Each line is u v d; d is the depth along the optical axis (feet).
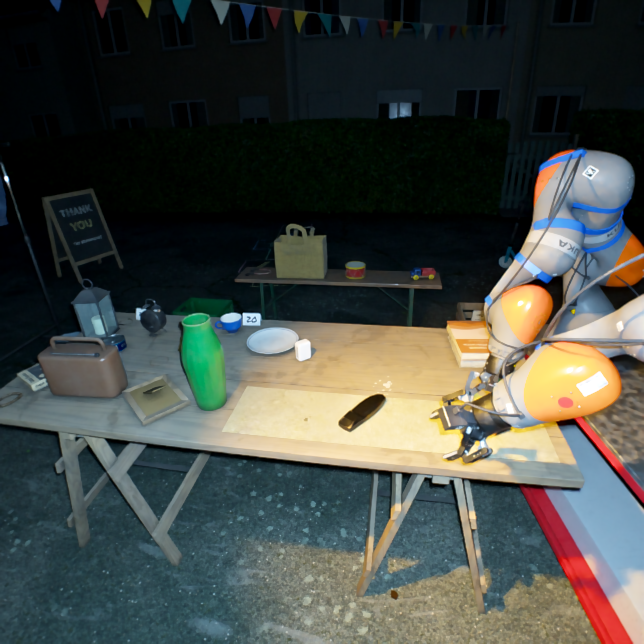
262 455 3.510
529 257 3.102
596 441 3.647
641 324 1.903
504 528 5.302
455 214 22.133
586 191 3.237
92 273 15.254
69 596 4.637
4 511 5.726
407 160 21.186
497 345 3.478
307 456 3.422
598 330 2.287
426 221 20.846
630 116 18.589
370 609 4.466
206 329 3.642
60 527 5.491
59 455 6.746
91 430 3.769
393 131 20.682
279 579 4.809
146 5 8.036
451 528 5.343
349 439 3.558
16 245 19.608
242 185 23.251
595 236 3.708
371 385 4.271
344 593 4.637
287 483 6.126
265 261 15.774
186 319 3.721
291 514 5.632
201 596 4.642
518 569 4.793
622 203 3.236
